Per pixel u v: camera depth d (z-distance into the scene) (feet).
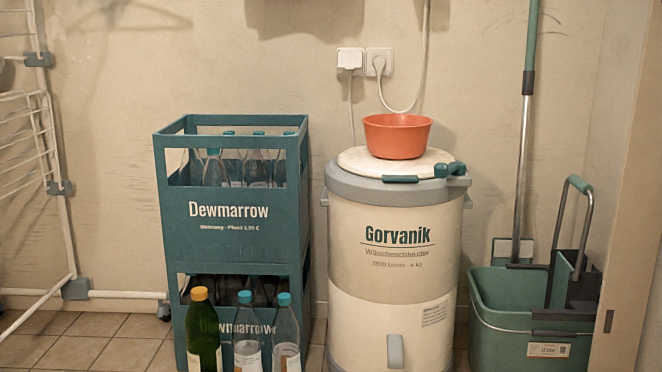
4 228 5.843
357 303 4.329
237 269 4.641
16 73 5.308
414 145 4.151
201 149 5.424
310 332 5.637
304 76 5.135
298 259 4.576
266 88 5.193
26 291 5.805
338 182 4.145
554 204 5.361
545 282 5.010
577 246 5.338
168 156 5.469
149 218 5.695
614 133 4.598
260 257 4.596
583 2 4.777
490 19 4.871
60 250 5.881
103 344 5.458
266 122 5.128
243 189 4.416
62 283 5.488
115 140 5.454
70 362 5.183
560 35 4.874
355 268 4.248
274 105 5.239
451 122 5.178
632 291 3.914
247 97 5.232
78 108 5.376
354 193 4.044
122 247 5.821
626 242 3.802
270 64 5.121
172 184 4.786
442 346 4.510
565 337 4.256
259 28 5.026
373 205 4.008
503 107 5.103
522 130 4.874
